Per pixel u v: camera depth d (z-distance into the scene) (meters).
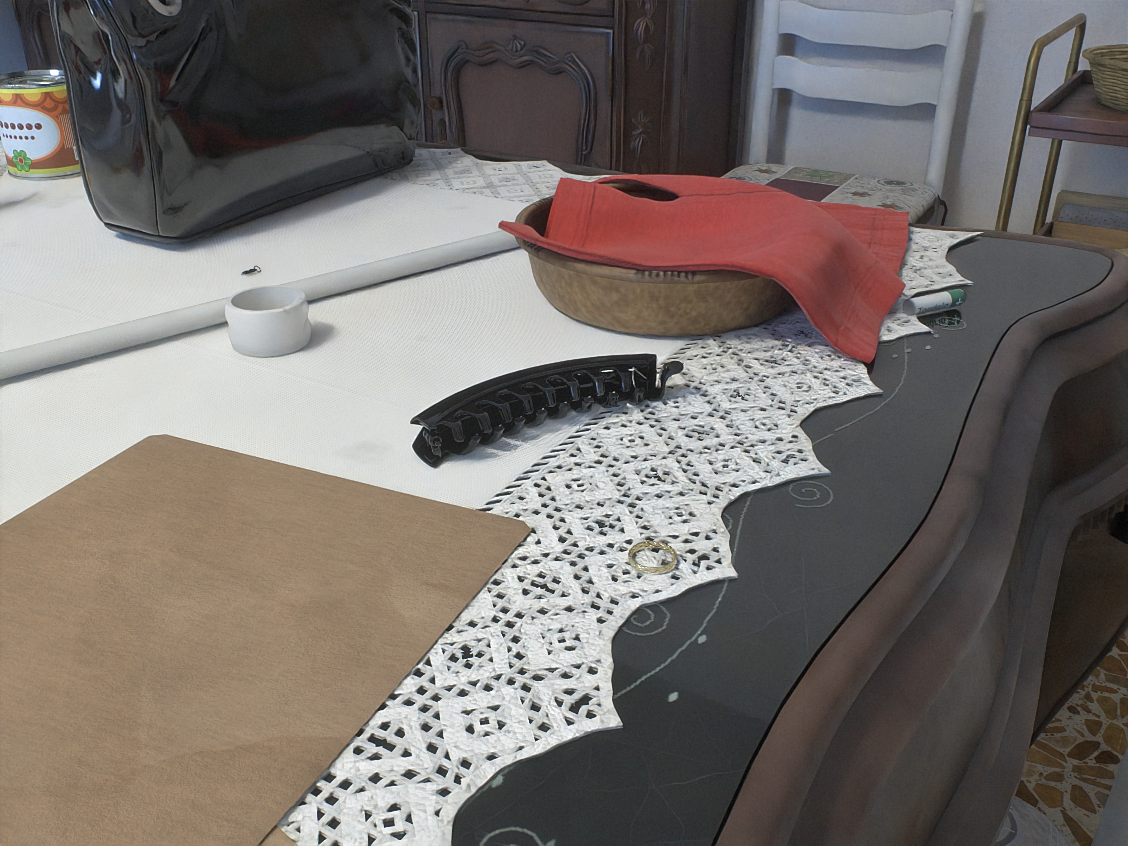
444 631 0.408
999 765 0.505
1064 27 1.694
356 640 0.402
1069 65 1.885
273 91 0.816
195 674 0.385
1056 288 0.733
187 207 0.782
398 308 0.699
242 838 0.319
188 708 0.369
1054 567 0.649
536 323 0.677
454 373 0.612
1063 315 0.690
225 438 0.544
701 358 0.629
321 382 0.601
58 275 0.753
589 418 0.563
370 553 0.452
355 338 0.656
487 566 0.442
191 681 0.382
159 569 0.442
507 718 0.367
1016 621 0.591
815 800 0.359
